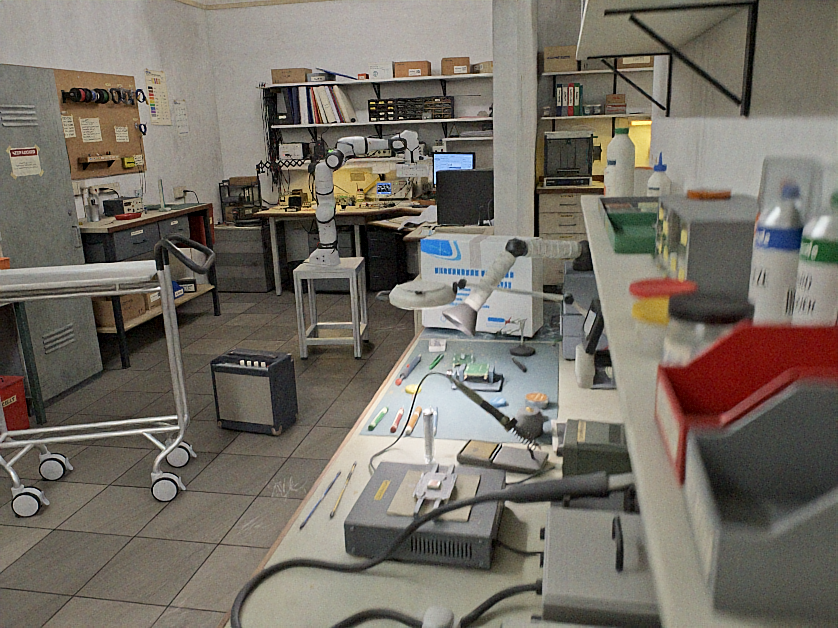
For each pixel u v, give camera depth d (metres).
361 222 5.810
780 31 0.960
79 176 4.674
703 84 1.486
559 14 5.757
